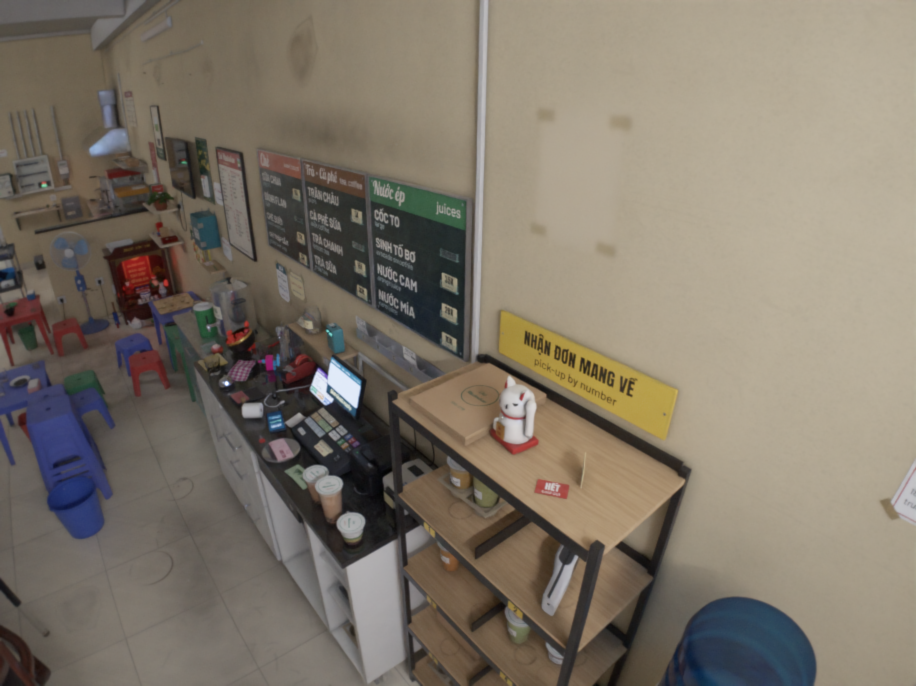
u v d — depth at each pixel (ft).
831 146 2.542
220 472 10.941
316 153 7.123
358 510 6.177
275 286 9.950
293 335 9.106
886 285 2.516
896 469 2.682
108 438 11.793
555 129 3.959
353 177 6.401
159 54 12.833
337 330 7.583
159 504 9.976
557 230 4.246
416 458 7.059
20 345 15.972
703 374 3.577
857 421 2.815
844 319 2.743
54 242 16.103
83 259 16.933
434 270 5.631
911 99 2.165
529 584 4.324
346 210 6.773
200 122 11.159
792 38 2.511
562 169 4.025
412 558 5.942
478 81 4.353
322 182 7.087
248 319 10.397
